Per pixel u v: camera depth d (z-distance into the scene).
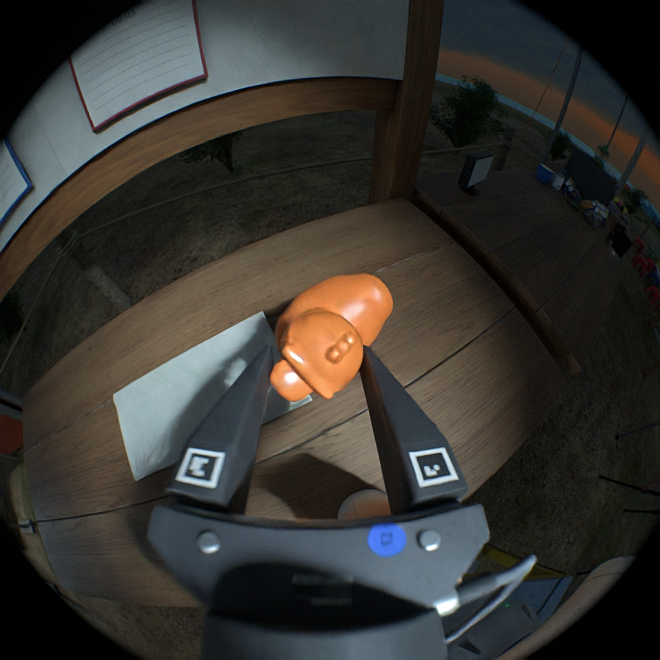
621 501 0.503
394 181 0.484
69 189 0.166
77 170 0.156
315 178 1.987
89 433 0.262
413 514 0.060
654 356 1.004
